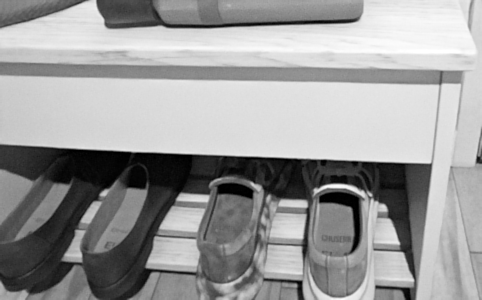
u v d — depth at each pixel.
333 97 0.444
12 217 0.633
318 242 0.599
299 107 0.455
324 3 0.410
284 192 0.719
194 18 0.425
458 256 0.690
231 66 0.418
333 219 0.634
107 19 0.433
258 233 0.616
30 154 0.732
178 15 0.423
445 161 0.465
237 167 0.630
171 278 0.688
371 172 0.685
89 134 0.506
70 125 0.503
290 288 0.665
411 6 0.453
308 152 0.483
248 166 0.635
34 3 0.488
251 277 0.575
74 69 0.463
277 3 0.413
